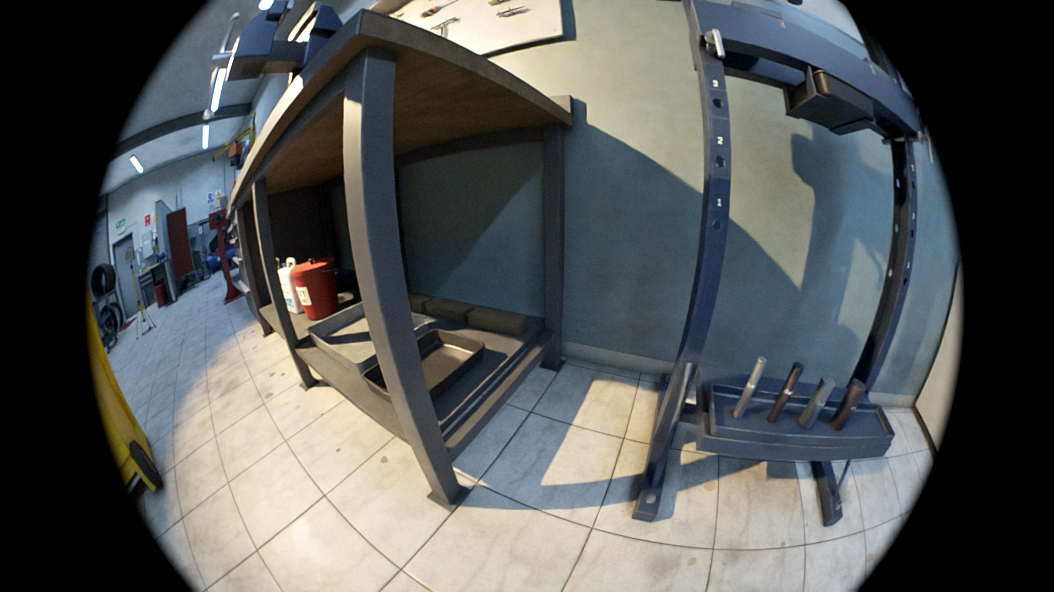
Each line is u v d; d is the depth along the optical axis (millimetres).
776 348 699
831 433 244
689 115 607
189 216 2973
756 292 693
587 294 988
